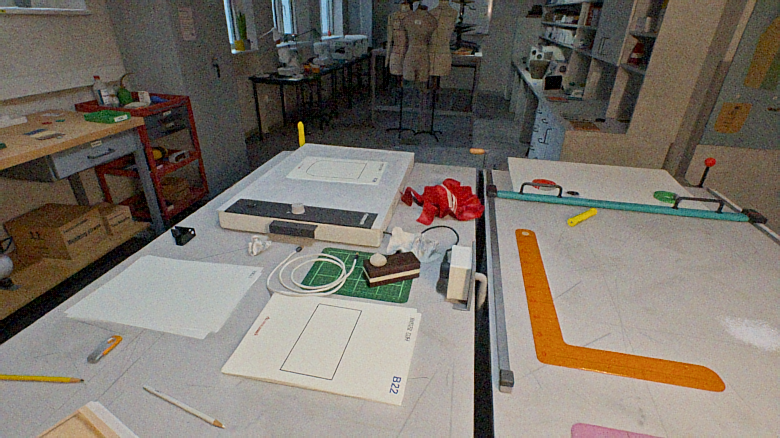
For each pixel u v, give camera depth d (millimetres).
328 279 892
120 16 2787
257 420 587
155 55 2867
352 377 641
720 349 746
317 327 739
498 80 8135
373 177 1284
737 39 2297
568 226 1161
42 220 2171
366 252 996
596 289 896
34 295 1934
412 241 1041
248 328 752
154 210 2542
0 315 1804
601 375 681
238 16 4621
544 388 653
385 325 749
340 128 5526
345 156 1466
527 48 7376
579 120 3083
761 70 2199
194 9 2958
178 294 830
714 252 1057
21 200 2377
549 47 5720
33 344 705
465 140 5197
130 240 2753
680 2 2428
